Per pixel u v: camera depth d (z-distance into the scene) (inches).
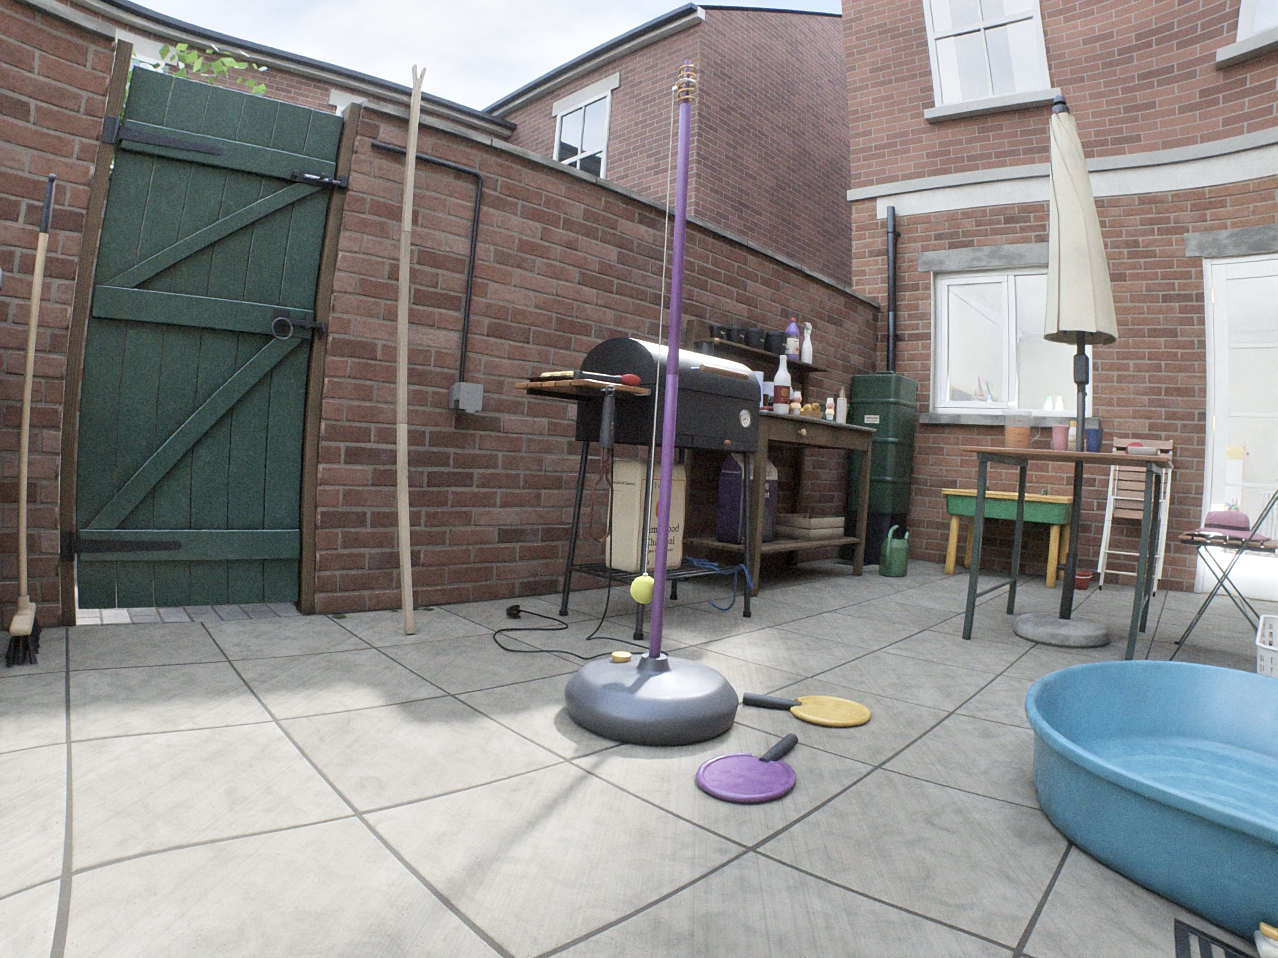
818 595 131.04
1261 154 121.84
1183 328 135.42
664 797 47.66
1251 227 123.09
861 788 49.02
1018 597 131.82
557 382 88.66
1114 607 118.79
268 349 84.14
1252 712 47.50
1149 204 139.80
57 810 32.73
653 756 55.01
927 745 57.21
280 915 28.35
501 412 110.78
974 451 95.43
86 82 62.82
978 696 70.27
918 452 189.89
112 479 70.85
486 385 108.46
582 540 124.11
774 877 36.84
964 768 51.56
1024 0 158.42
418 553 101.55
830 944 29.82
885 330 197.94
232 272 80.20
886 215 197.00
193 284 76.60
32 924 24.98
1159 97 135.70
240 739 48.27
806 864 38.30
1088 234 91.37
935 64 180.50
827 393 180.27
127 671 56.99
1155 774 45.22
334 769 46.40
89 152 64.02
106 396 69.74
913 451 191.12
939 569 171.25
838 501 187.33
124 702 49.79
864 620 109.93
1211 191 128.74
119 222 68.51
